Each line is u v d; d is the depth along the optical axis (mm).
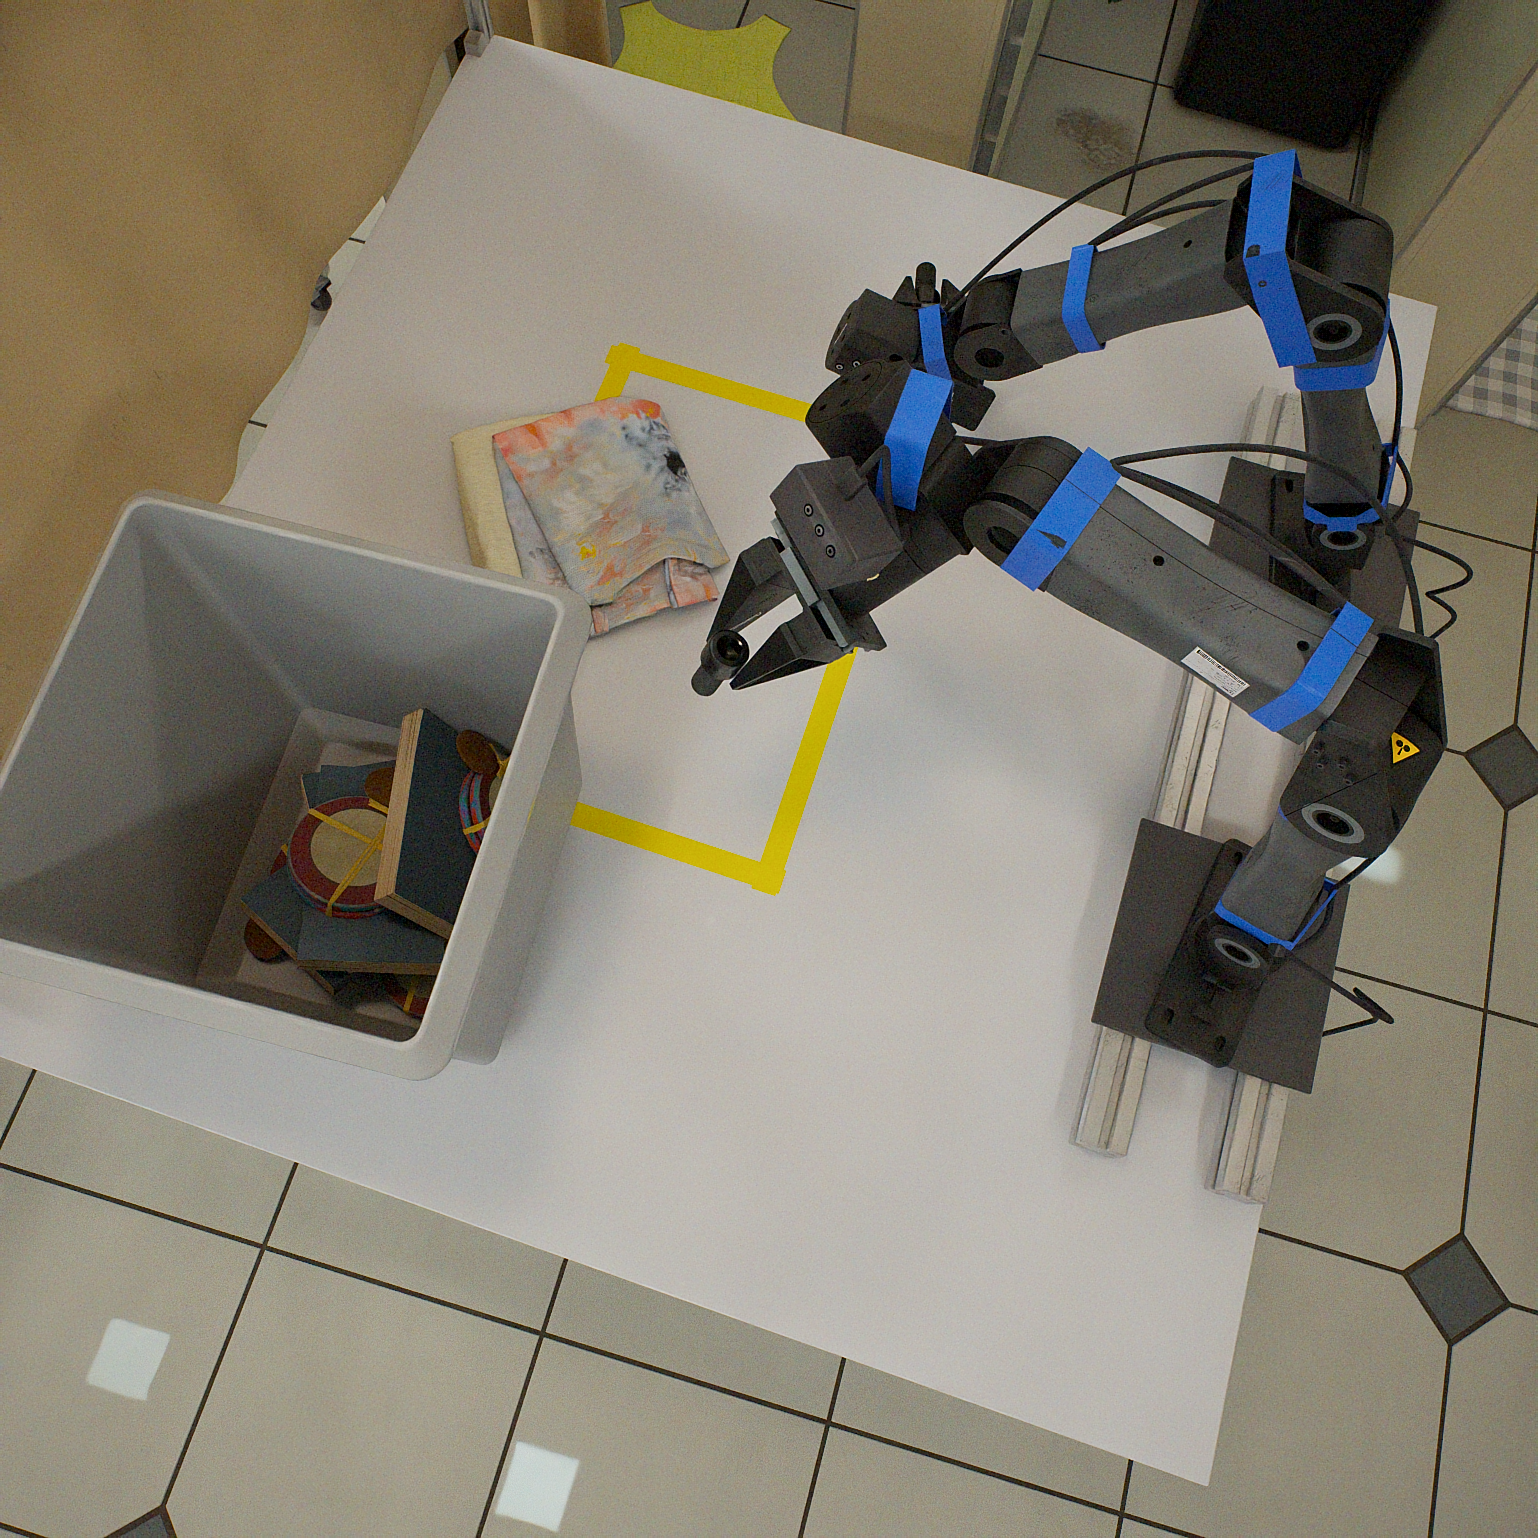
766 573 828
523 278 1347
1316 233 882
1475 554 2139
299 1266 1732
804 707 1206
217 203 1109
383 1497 1648
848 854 1163
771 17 2455
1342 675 684
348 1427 1672
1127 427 1315
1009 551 750
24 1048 1084
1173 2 2502
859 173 1406
